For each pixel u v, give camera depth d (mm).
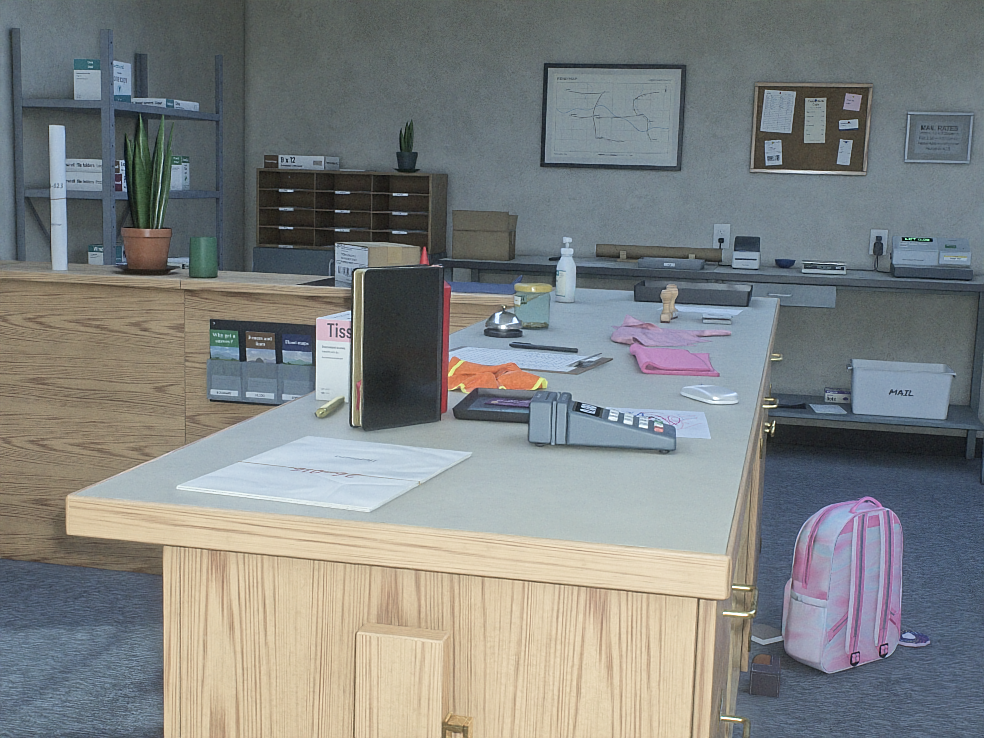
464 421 1854
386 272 1748
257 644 1376
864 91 6365
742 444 1751
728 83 6515
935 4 6251
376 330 1749
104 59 4906
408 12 6830
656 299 3763
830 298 5916
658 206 6675
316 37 6960
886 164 6399
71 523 1375
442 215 6849
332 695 1365
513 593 1305
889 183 6408
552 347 2635
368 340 1741
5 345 4249
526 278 6880
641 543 1258
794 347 6617
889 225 6434
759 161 6520
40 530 4313
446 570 1288
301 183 7081
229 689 1391
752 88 6492
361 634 1283
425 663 1271
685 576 1234
